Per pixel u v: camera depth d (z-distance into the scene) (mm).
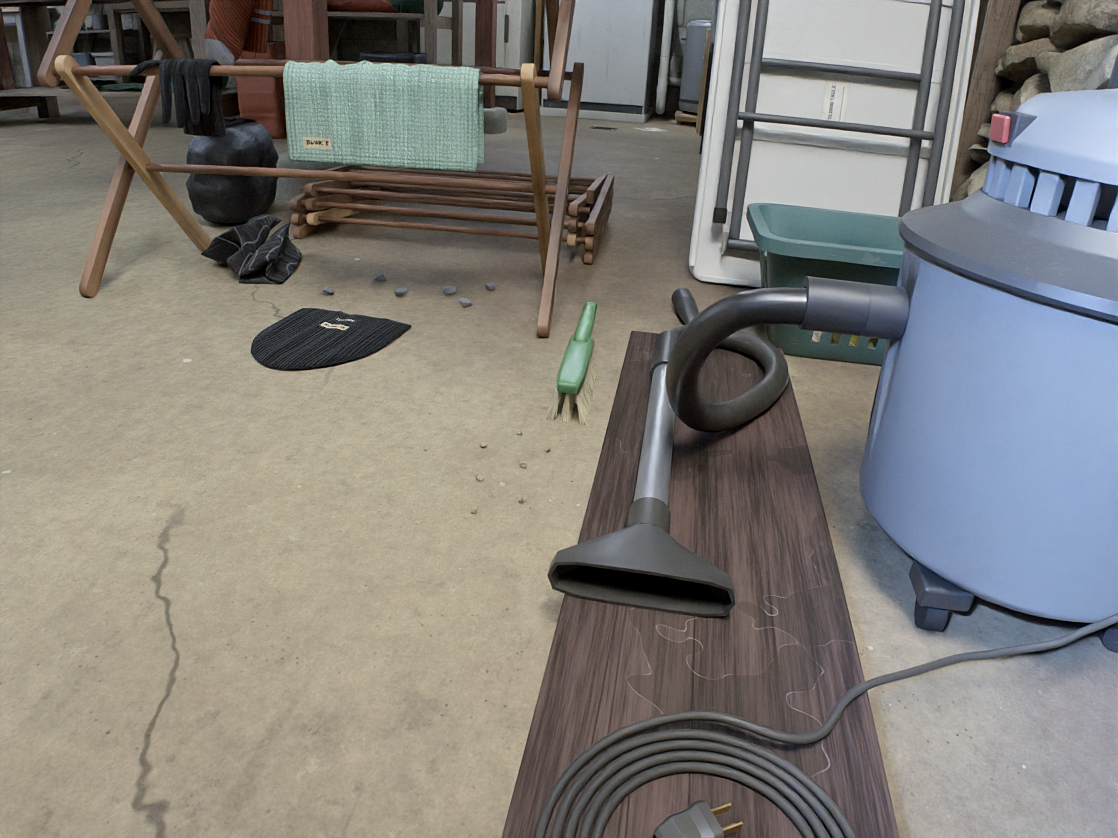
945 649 596
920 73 1341
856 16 1338
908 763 492
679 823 384
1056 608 527
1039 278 450
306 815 435
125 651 541
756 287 1495
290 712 506
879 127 1335
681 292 1313
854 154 1400
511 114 4697
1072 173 461
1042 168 479
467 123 1043
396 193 1585
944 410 540
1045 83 1190
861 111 1379
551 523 732
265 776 457
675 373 672
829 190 1424
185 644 554
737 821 411
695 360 651
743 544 656
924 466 569
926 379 554
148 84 1330
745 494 730
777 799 419
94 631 556
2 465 756
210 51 1177
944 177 1378
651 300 1385
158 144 2965
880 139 1386
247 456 809
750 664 525
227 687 520
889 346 623
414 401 955
